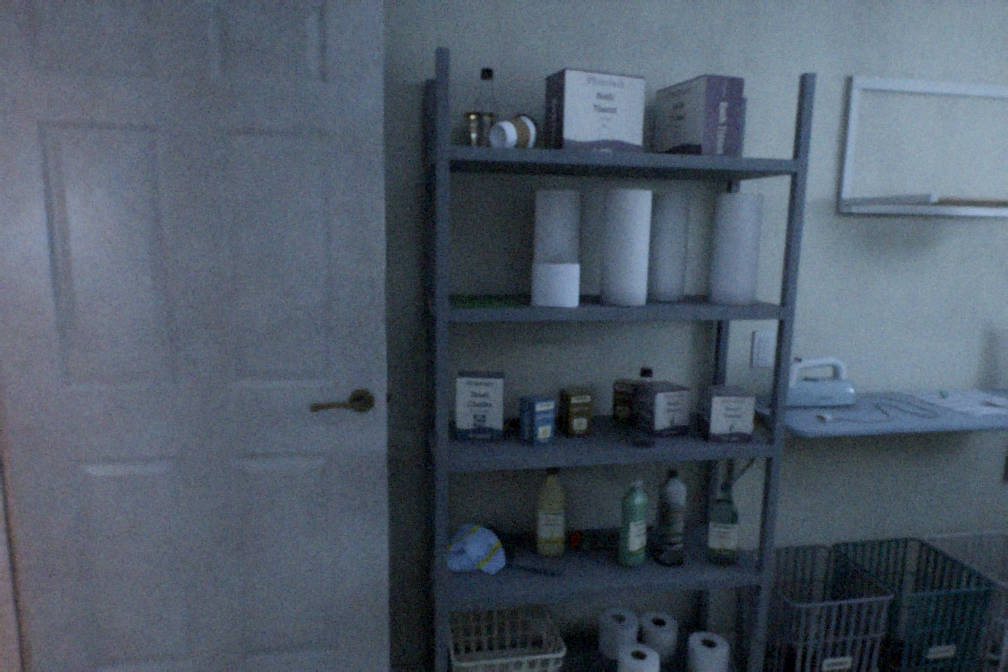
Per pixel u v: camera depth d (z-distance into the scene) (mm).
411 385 1878
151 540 1687
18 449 1602
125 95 1510
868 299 2100
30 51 1467
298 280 1634
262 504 1714
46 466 1618
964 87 2019
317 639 1798
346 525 1756
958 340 2187
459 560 1770
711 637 1934
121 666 1735
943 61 2011
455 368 1893
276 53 1542
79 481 1642
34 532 1640
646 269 1643
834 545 2179
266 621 1768
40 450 1610
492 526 1880
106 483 1647
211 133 1549
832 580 2138
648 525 2067
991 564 2319
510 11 1759
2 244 1523
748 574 1781
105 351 1595
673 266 1739
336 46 1558
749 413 1735
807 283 2052
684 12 1844
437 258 1483
